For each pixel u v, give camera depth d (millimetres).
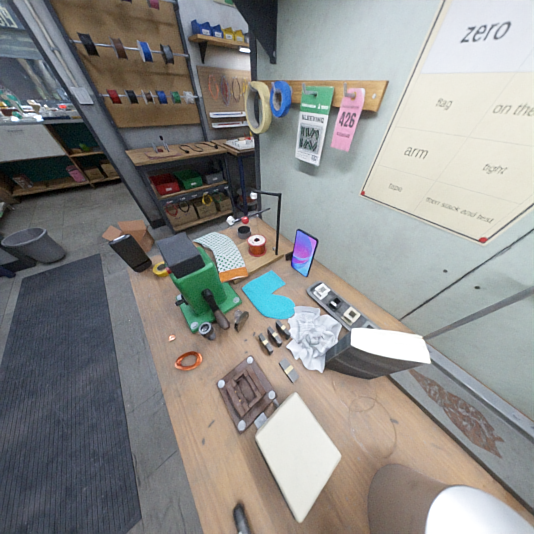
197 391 334
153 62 1347
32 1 968
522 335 281
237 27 1536
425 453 286
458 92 221
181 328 420
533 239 229
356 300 493
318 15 295
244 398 316
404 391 337
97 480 768
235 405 302
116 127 1416
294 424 251
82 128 2668
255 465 271
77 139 2700
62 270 1605
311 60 335
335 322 393
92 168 2766
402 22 230
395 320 453
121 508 719
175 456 828
